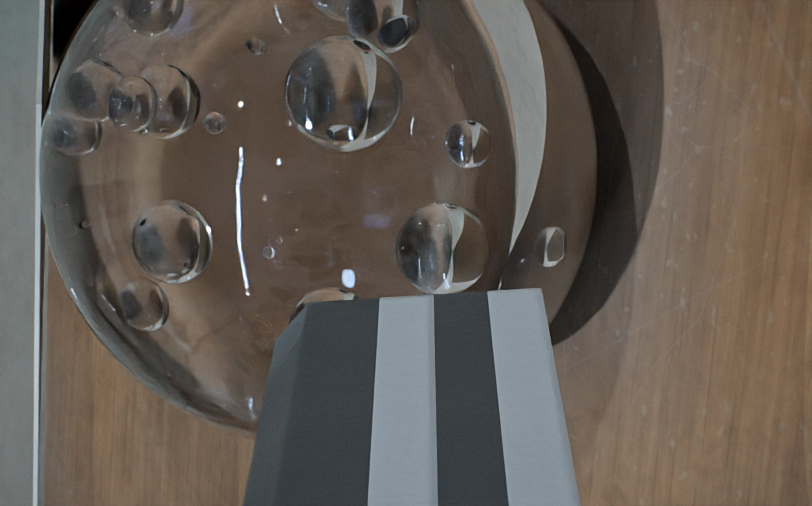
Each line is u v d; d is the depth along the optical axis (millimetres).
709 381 267
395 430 90
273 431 93
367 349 100
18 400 457
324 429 91
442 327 103
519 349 99
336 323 105
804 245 251
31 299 455
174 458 402
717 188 264
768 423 258
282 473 86
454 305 106
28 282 453
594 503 289
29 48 444
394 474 86
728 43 260
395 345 101
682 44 268
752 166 258
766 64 255
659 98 272
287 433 91
